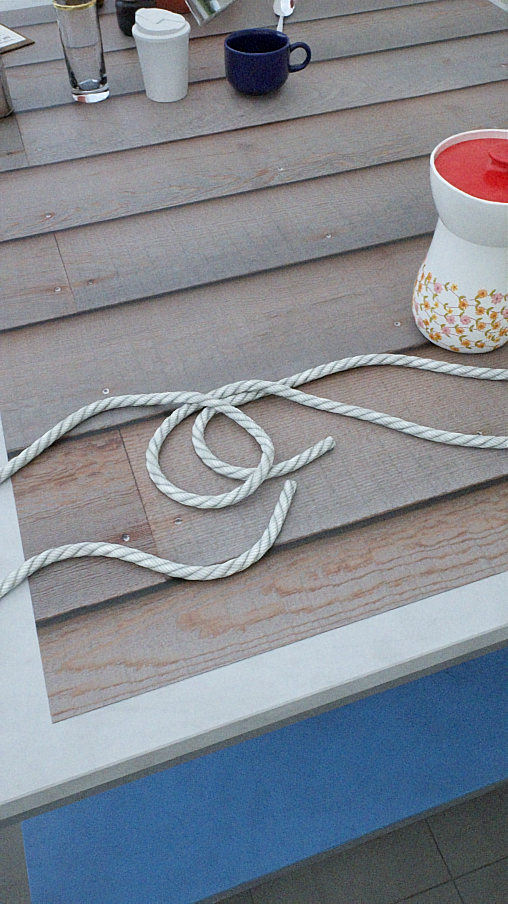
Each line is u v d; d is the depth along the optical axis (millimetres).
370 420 700
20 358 776
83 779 505
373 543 614
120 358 773
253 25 1373
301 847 1037
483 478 657
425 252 886
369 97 1164
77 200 981
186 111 1146
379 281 850
